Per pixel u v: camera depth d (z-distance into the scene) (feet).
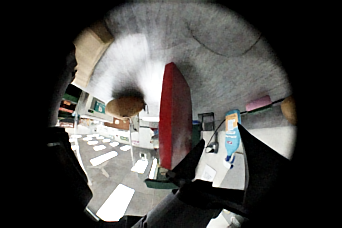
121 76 0.172
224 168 0.813
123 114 0.321
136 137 19.970
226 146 0.616
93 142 6.793
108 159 5.456
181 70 0.197
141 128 13.686
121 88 0.266
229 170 0.577
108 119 4.296
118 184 2.006
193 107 0.655
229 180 0.392
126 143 19.161
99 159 3.583
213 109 0.650
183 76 0.229
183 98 0.192
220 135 1.403
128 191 1.805
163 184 1.883
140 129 13.634
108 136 18.101
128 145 18.521
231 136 0.542
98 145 7.496
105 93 0.239
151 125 2.435
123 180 3.074
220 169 0.939
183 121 0.178
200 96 0.404
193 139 2.299
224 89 0.245
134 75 0.199
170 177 0.268
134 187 2.782
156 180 2.029
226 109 0.570
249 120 0.422
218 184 0.644
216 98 0.382
